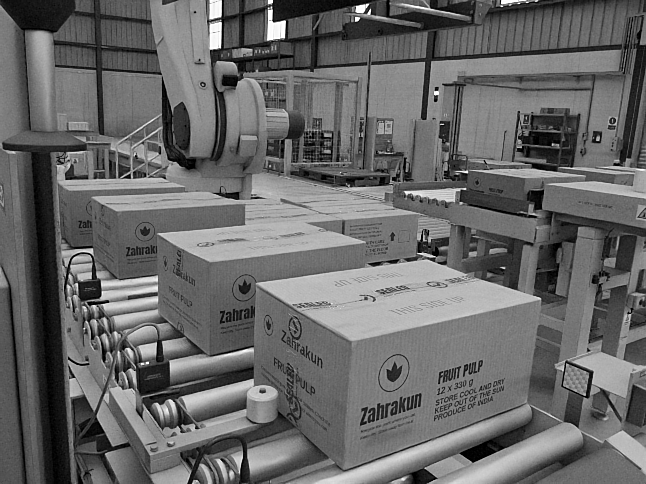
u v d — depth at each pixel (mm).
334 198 2842
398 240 2472
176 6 3794
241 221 1819
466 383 909
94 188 1988
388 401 819
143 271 1666
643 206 2586
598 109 12123
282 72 9282
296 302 903
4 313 536
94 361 1275
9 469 569
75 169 11424
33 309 659
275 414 892
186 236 1322
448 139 12451
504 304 934
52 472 711
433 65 15926
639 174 2828
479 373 921
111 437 1067
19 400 565
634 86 11458
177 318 1277
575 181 3326
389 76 17468
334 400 804
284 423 964
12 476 572
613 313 3166
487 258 3657
